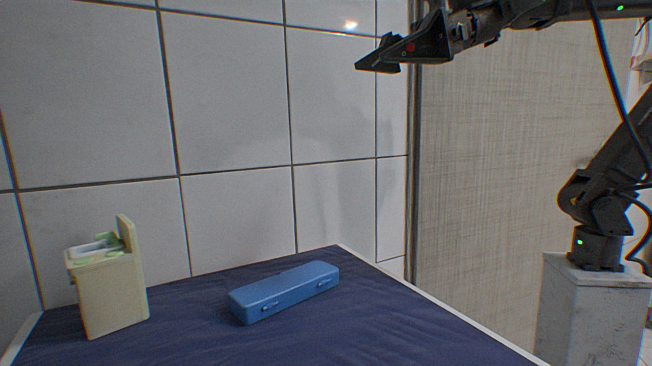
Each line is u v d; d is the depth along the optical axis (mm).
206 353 357
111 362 347
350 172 696
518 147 889
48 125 444
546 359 564
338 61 639
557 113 935
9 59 415
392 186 760
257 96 574
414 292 472
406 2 694
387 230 775
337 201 692
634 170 457
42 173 449
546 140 935
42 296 473
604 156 482
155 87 497
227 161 568
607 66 428
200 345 370
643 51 1158
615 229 463
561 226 1043
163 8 486
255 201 604
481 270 914
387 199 759
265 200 613
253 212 606
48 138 446
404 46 398
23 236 451
